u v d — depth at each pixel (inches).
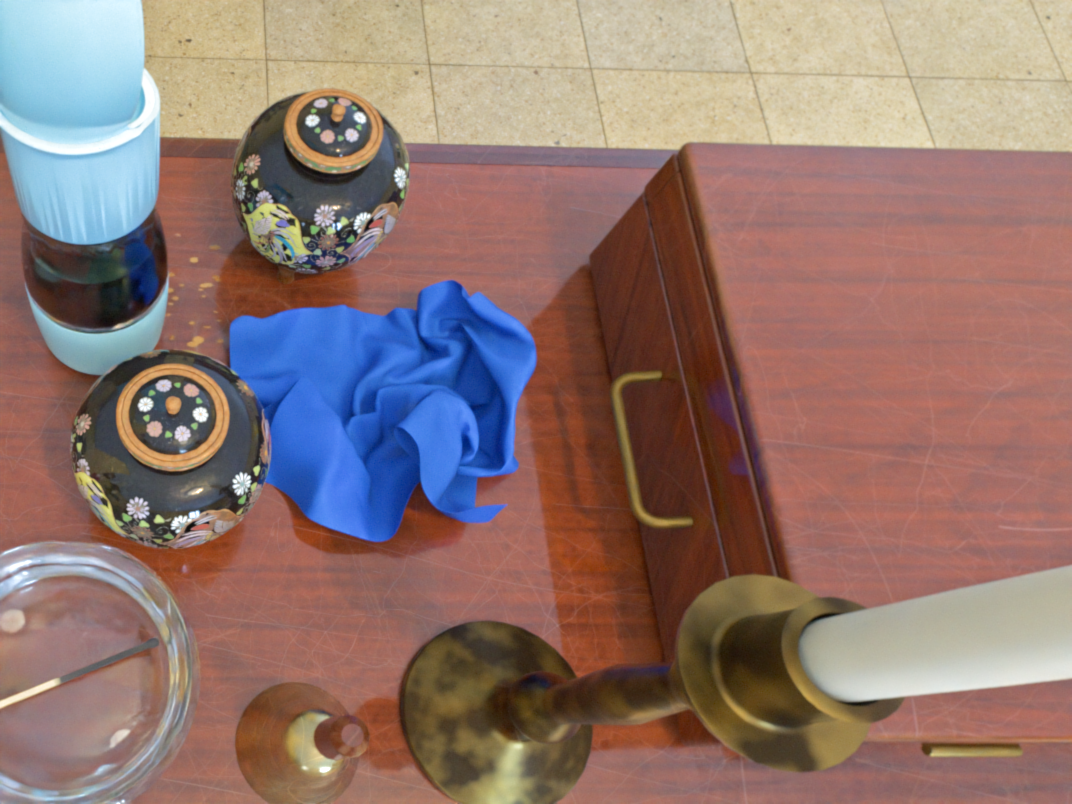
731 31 65.46
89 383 17.90
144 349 17.24
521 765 14.75
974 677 6.34
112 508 13.98
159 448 13.31
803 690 7.64
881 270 14.77
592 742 15.68
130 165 12.12
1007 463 13.58
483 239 19.42
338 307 17.92
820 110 63.01
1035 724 12.18
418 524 17.04
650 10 65.97
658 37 65.04
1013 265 14.89
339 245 16.30
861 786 15.55
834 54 64.94
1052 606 5.64
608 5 66.03
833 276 14.70
